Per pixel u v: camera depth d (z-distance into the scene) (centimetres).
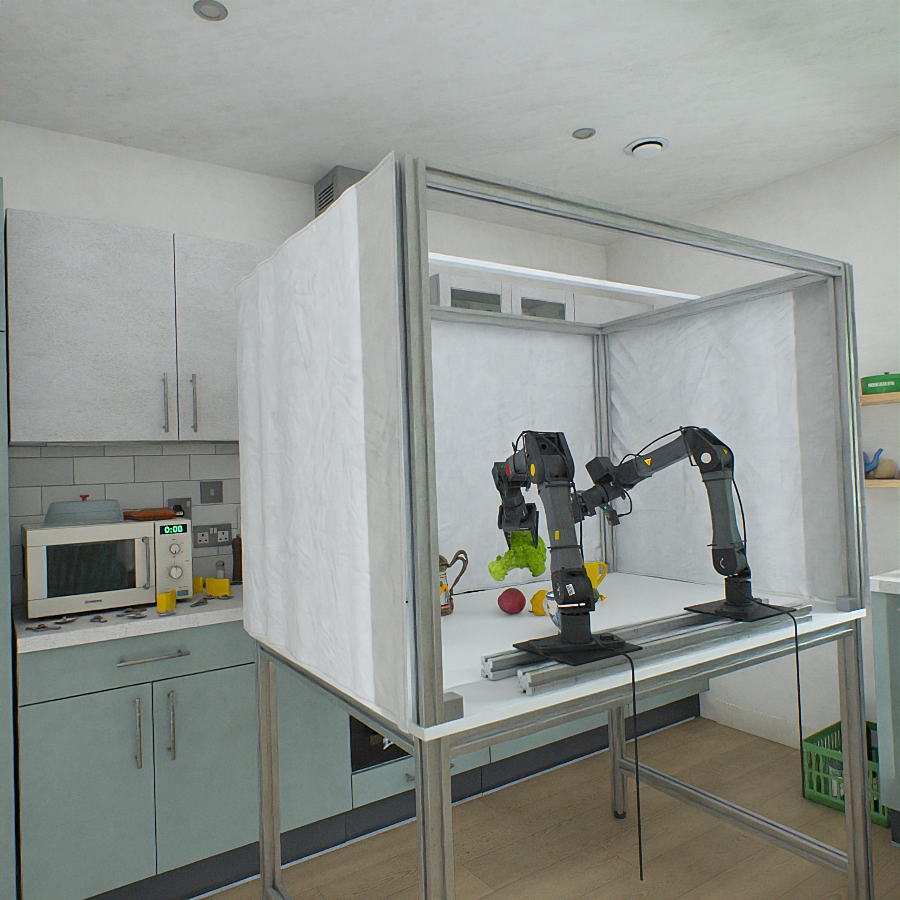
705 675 152.4
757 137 274.6
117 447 256.7
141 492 260.6
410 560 115.3
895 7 197.0
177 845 209.3
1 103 230.9
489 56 213.9
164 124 248.4
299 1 185.8
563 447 154.6
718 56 218.1
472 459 237.2
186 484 269.8
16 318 213.1
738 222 336.1
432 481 115.1
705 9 195.0
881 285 283.3
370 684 125.1
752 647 160.3
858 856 185.7
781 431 210.6
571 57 215.9
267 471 170.4
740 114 255.6
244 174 288.6
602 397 263.6
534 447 153.3
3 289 190.2
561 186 316.6
